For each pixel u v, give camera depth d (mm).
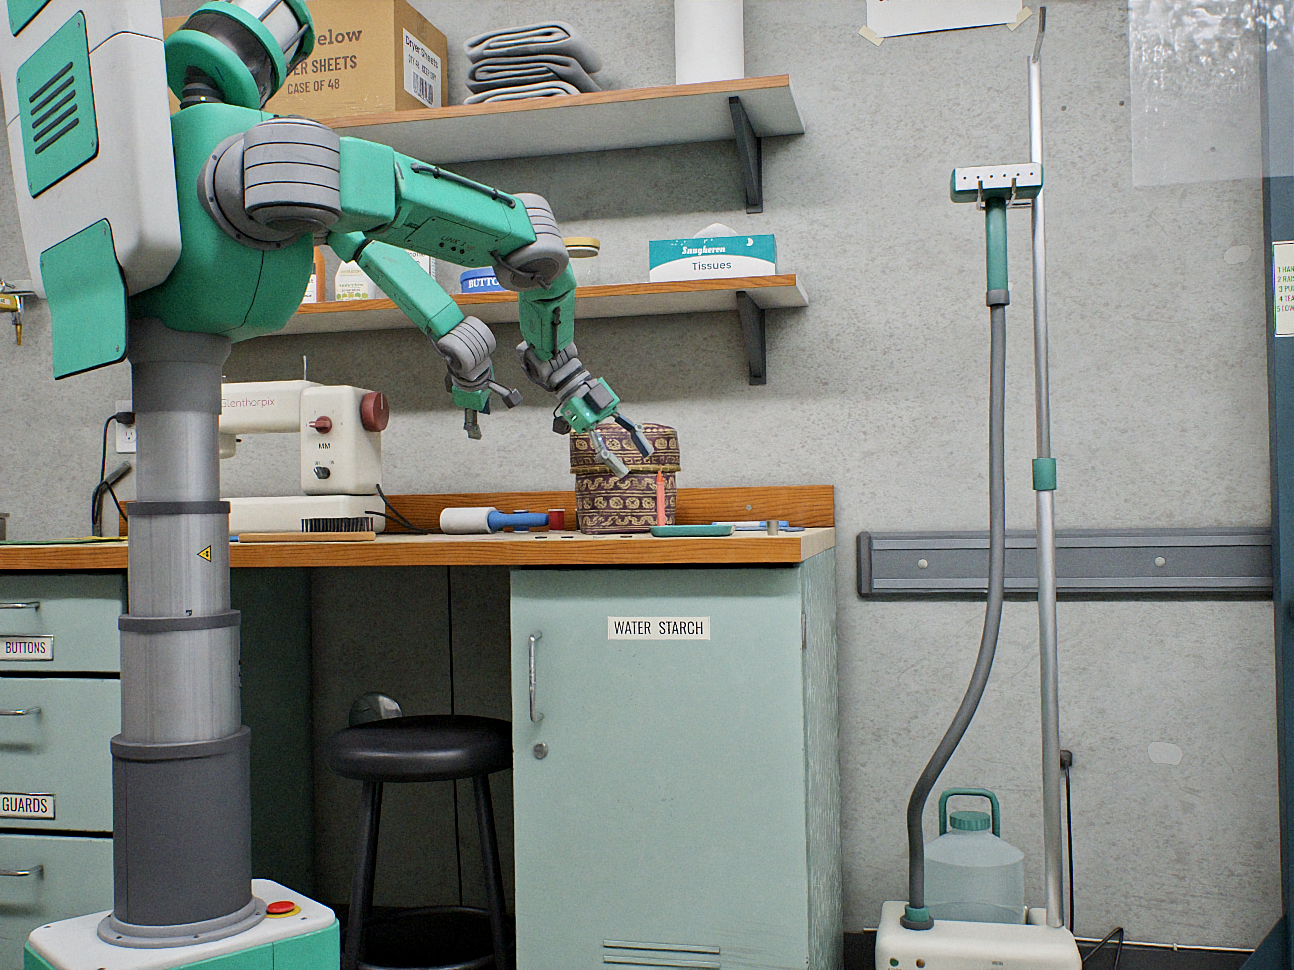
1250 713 2193
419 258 2350
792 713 1753
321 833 2583
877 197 2346
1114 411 2249
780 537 1729
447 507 2509
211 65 1556
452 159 2507
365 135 2337
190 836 1476
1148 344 2237
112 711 1993
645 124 2303
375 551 1859
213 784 1494
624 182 2456
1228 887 2197
